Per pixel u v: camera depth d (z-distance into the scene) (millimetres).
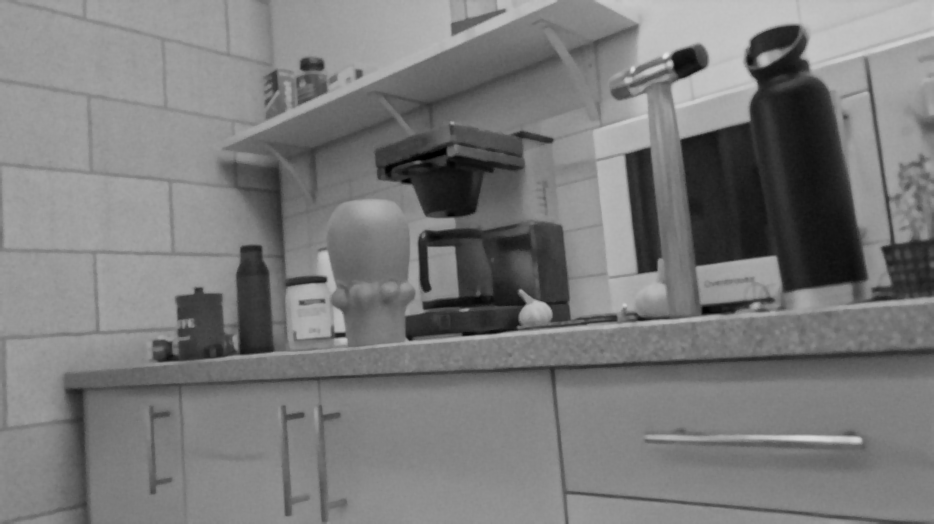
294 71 2078
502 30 1422
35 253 1727
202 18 2138
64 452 1717
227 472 1327
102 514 1670
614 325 767
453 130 1220
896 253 620
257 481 1263
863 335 610
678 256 814
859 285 653
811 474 672
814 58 1232
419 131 1859
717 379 732
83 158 1837
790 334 648
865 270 662
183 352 1641
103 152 1875
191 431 1414
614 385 808
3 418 1635
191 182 2044
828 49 1218
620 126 994
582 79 1477
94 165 1854
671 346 722
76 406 1749
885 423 634
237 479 1304
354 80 1789
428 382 997
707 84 1354
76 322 1774
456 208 1289
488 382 927
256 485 1265
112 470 1640
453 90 1744
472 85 1721
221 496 1338
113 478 1636
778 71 683
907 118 770
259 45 2273
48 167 1773
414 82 1666
